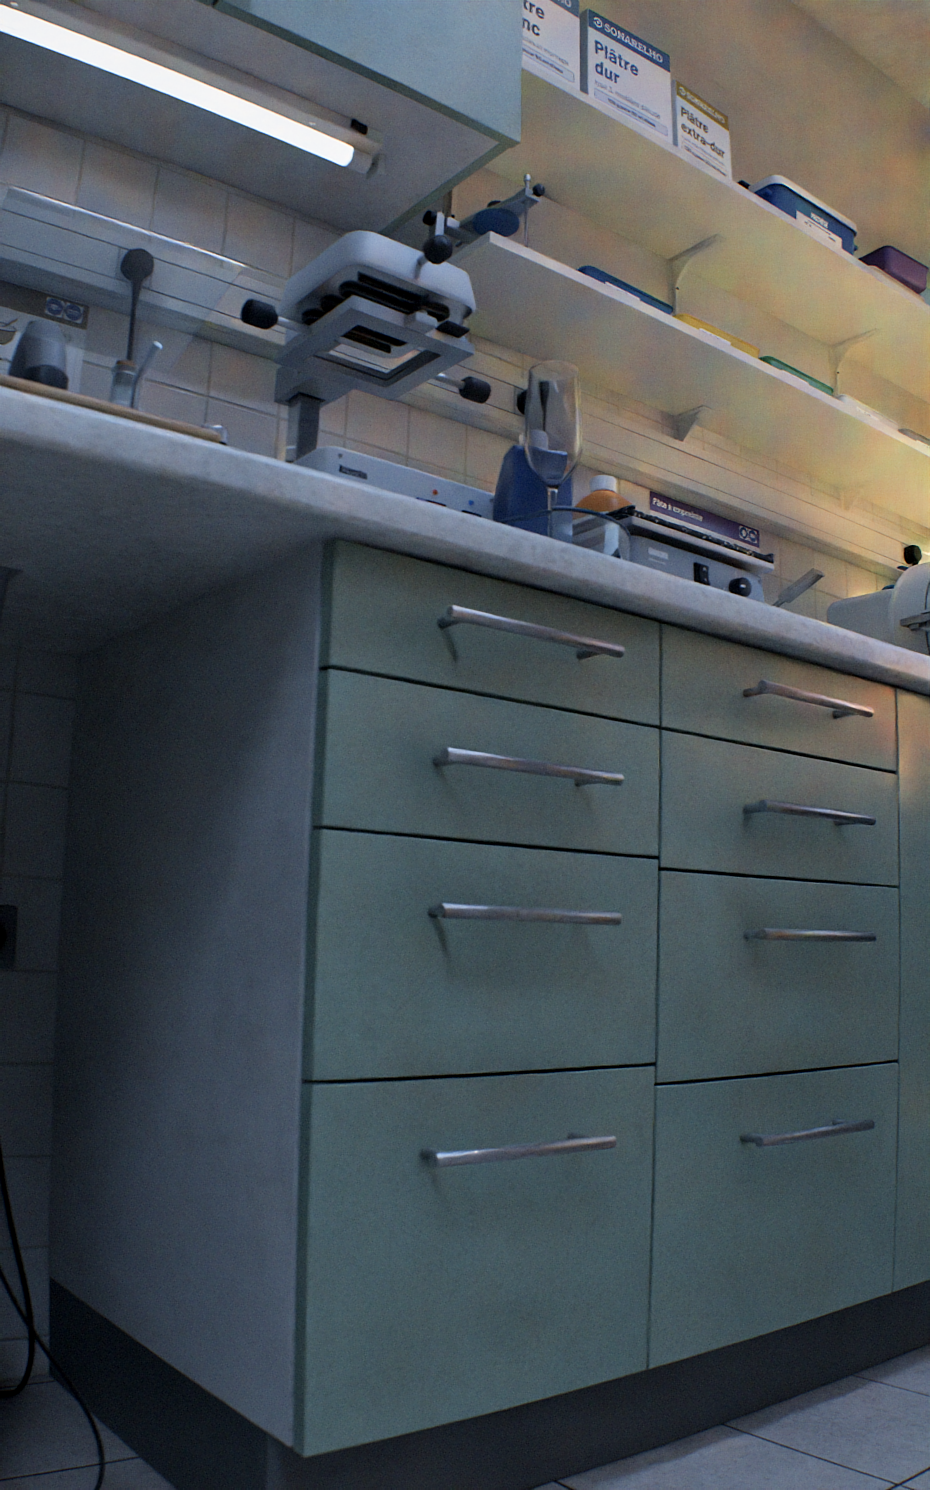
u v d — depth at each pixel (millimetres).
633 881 1168
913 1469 1121
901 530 2621
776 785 1317
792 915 1313
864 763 1425
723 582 1390
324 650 991
